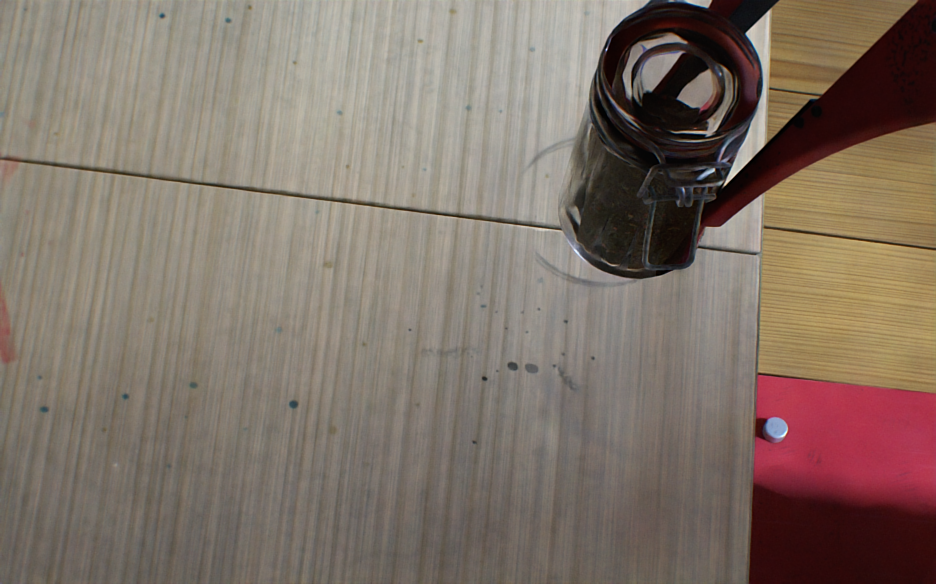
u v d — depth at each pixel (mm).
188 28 1162
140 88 1145
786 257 2194
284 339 1095
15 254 1101
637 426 1093
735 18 861
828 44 2299
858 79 814
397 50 1167
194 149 1133
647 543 1069
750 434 1097
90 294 1096
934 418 2124
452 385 1093
